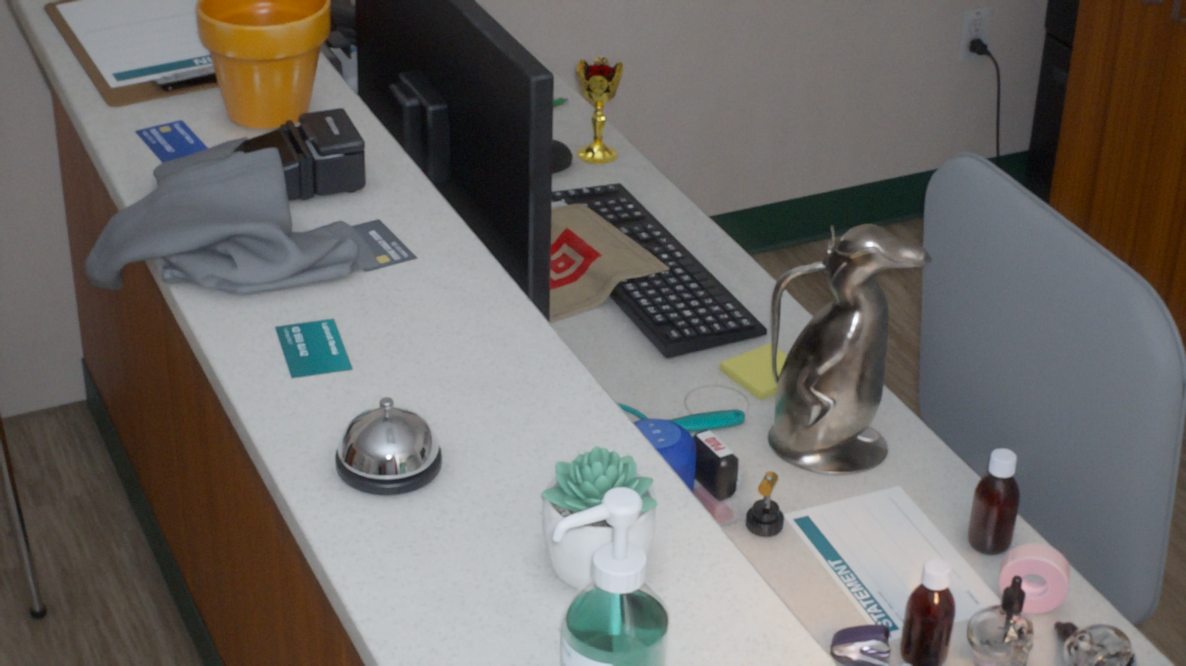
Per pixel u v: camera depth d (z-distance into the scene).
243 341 1.738
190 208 1.866
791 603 1.938
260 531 2.333
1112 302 1.934
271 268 1.794
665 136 3.781
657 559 1.497
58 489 3.276
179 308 1.789
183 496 2.777
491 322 1.776
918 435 2.187
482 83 2.071
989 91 4.089
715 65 3.749
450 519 1.532
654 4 3.620
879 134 4.014
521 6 3.499
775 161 3.930
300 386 1.681
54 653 2.929
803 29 3.797
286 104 2.073
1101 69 3.513
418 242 1.894
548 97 1.963
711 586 1.472
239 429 1.654
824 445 2.116
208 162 1.926
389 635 1.414
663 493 1.568
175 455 2.766
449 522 1.528
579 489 1.434
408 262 1.861
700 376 2.276
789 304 2.416
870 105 3.966
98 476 3.311
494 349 1.738
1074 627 1.876
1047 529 2.173
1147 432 1.944
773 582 1.965
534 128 1.975
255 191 1.900
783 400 2.116
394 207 1.951
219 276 1.788
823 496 2.088
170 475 2.841
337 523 1.523
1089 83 3.554
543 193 2.019
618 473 1.436
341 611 1.457
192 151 2.041
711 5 3.676
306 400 1.663
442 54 2.165
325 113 1.994
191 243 1.814
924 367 2.338
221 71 2.055
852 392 2.077
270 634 2.415
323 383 1.686
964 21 3.957
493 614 1.438
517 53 1.991
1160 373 1.903
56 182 3.270
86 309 3.278
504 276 1.844
